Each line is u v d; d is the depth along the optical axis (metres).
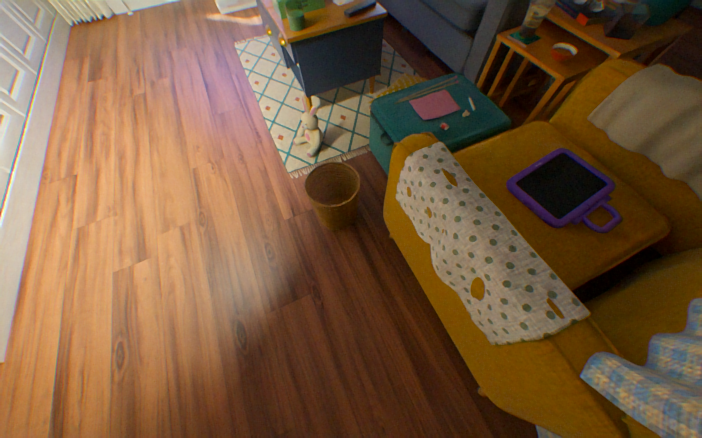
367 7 1.190
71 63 1.866
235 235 1.144
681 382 0.310
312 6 1.190
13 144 1.279
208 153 1.391
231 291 1.023
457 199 0.498
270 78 1.691
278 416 0.823
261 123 1.494
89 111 1.595
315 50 1.202
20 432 0.823
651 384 0.301
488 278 0.447
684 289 0.480
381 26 1.243
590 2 0.944
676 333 0.390
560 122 0.865
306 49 1.181
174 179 1.310
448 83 1.067
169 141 1.445
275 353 0.911
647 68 0.652
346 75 1.380
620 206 0.679
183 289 1.032
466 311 0.577
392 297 0.992
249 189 1.265
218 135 1.456
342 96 1.579
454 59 1.470
